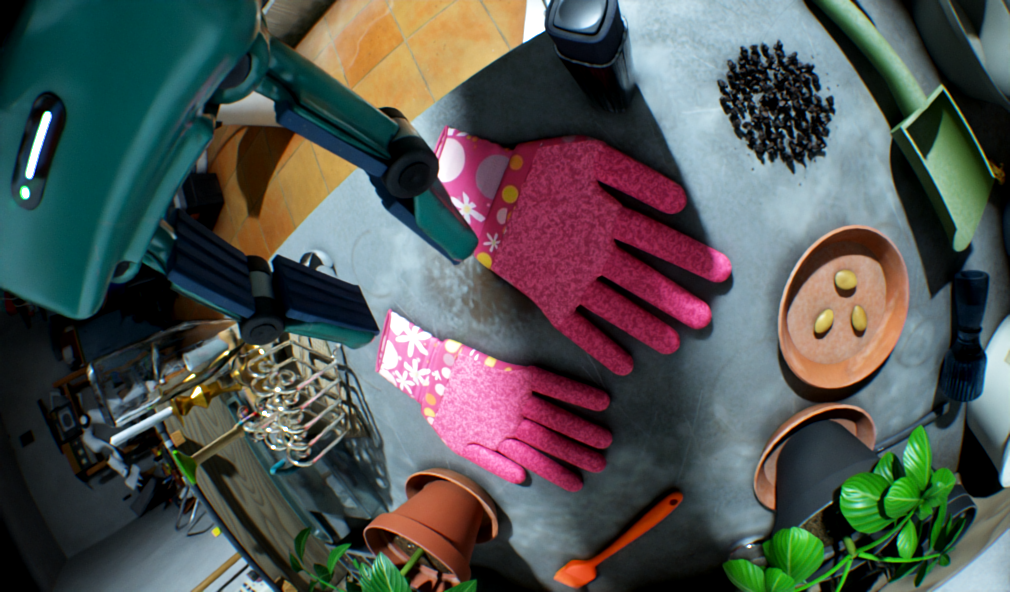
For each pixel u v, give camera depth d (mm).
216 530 337
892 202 163
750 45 175
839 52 151
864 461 135
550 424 274
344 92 64
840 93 160
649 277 224
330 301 111
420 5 1065
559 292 244
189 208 1466
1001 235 112
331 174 1365
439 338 303
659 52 197
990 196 113
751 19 169
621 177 213
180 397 291
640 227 218
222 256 75
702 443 252
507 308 275
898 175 156
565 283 241
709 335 232
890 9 117
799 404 219
